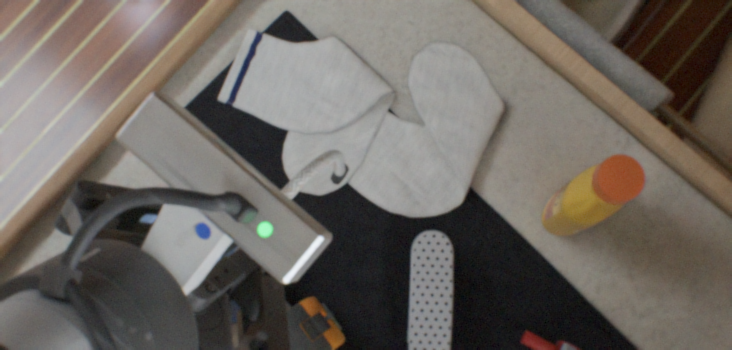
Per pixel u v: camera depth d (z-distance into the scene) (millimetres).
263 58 949
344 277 924
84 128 1737
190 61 954
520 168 943
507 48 958
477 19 962
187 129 444
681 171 938
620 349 917
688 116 1750
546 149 946
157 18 1764
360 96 938
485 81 952
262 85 945
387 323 918
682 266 932
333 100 941
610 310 926
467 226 931
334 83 942
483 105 944
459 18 962
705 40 1769
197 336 454
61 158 1729
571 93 953
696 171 924
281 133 941
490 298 922
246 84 945
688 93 1755
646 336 923
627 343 918
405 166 936
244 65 948
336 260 926
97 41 1758
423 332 877
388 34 959
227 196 401
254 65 948
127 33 1760
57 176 915
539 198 939
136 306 424
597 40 1031
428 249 894
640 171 776
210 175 442
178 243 454
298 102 942
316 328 857
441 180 934
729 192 921
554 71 957
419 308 877
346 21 961
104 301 415
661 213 938
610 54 1028
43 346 389
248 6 962
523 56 958
